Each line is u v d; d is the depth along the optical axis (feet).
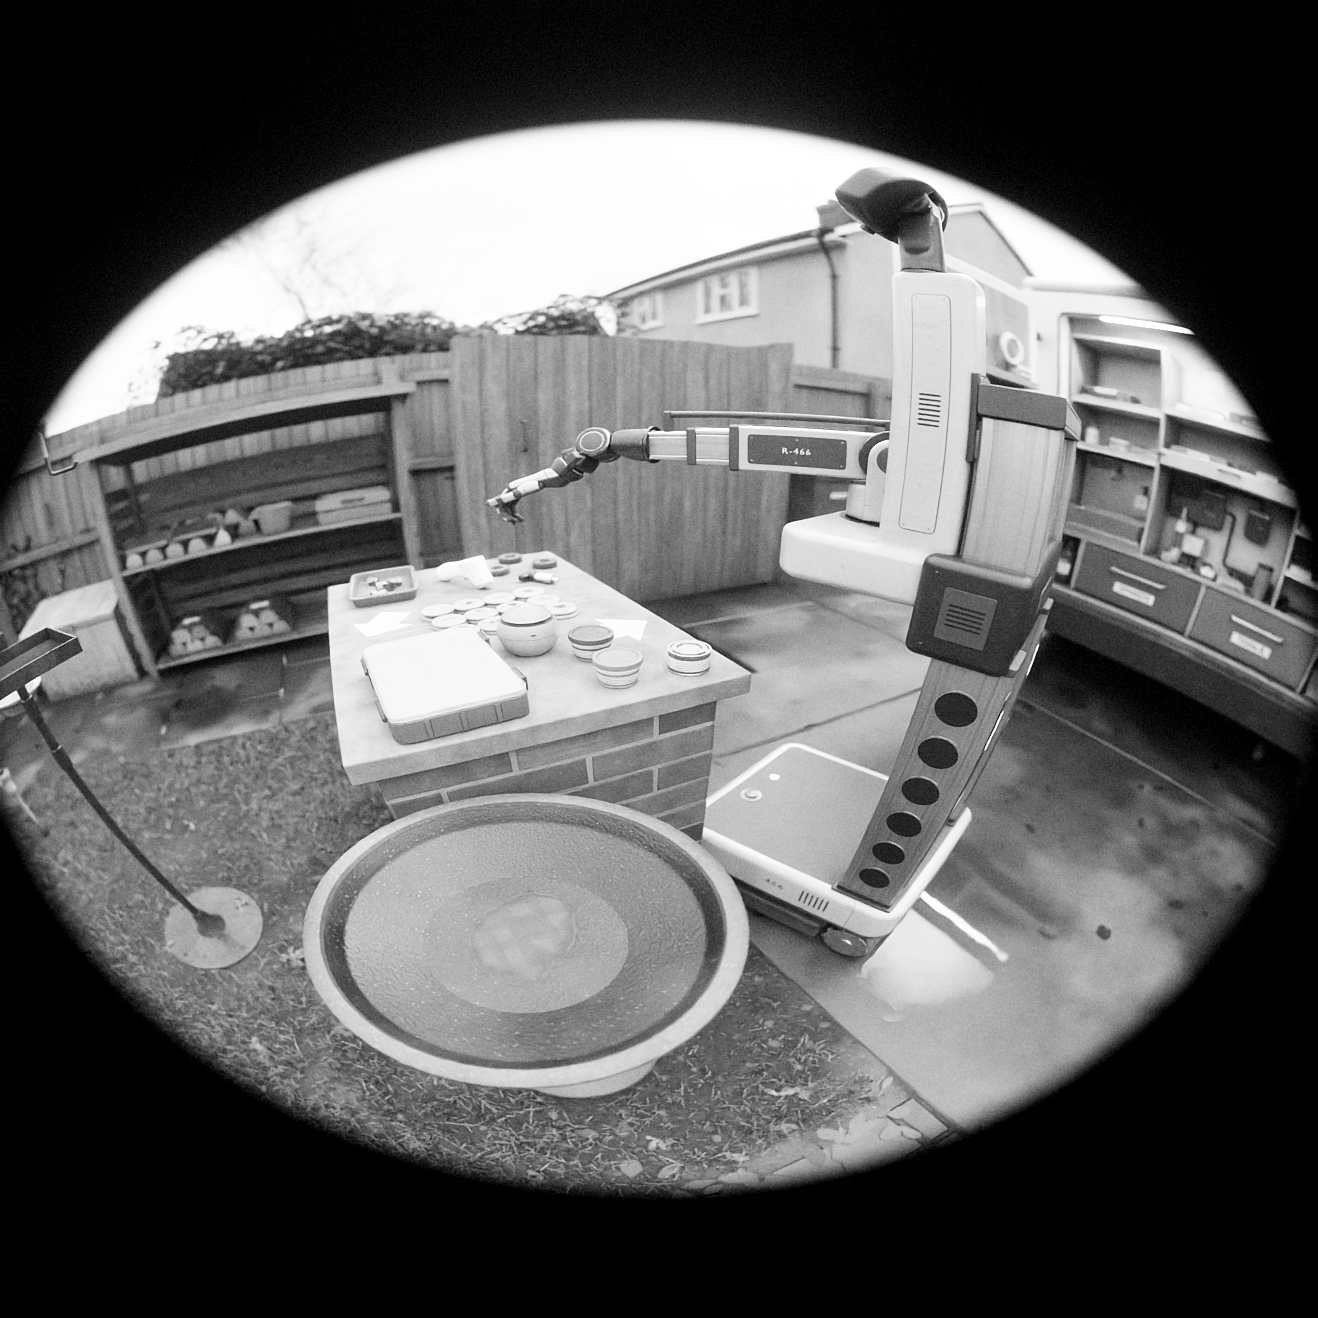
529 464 7.987
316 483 8.941
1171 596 5.555
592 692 2.808
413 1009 1.486
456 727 2.424
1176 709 6.765
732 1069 2.743
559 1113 2.362
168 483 7.407
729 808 4.310
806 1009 3.215
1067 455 2.439
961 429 1.884
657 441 3.083
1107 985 2.798
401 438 7.774
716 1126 2.265
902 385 1.939
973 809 5.205
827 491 11.671
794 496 12.158
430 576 4.598
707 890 2.007
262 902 3.878
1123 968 2.909
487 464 7.702
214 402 7.450
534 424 7.667
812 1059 2.740
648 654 3.202
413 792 2.536
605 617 3.706
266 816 4.898
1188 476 5.321
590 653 3.061
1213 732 6.041
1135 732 6.276
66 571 7.278
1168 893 3.550
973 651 2.213
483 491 7.902
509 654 3.199
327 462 8.831
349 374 8.505
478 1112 2.298
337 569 10.005
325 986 1.391
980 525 2.049
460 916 2.020
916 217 1.431
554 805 2.434
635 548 9.579
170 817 4.660
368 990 1.507
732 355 8.316
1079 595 6.794
